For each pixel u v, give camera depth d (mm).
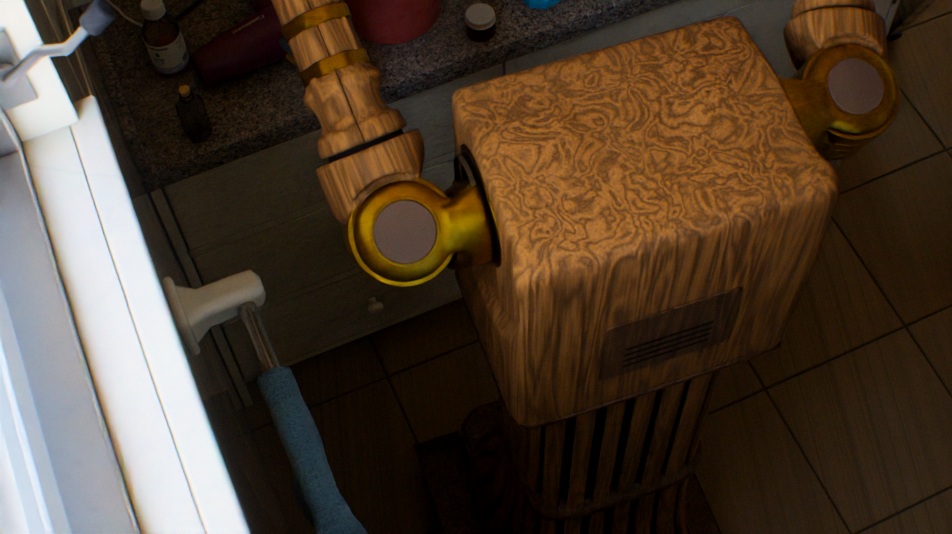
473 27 1842
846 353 2519
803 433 2434
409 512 2385
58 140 974
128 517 800
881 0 2231
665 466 1738
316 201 2032
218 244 2016
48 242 917
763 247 1209
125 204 941
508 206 1159
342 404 2502
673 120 1200
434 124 1993
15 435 832
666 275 1192
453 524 2233
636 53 1243
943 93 2837
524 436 1660
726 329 1342
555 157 1178
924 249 2631
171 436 846
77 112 987
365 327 2437
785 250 1231
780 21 2154
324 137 1202
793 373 2499
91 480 814
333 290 2277
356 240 1190
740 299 1294
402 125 1210
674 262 1175
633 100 1213
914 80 2858
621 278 1168
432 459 2296
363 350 2561
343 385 2523
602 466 1633
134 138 1702
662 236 1141
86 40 1670
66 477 815
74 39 864
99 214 939
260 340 1260
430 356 2549
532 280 1130
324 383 2527
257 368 2395
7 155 950
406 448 2451
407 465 2433
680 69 1228
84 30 860
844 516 2346
